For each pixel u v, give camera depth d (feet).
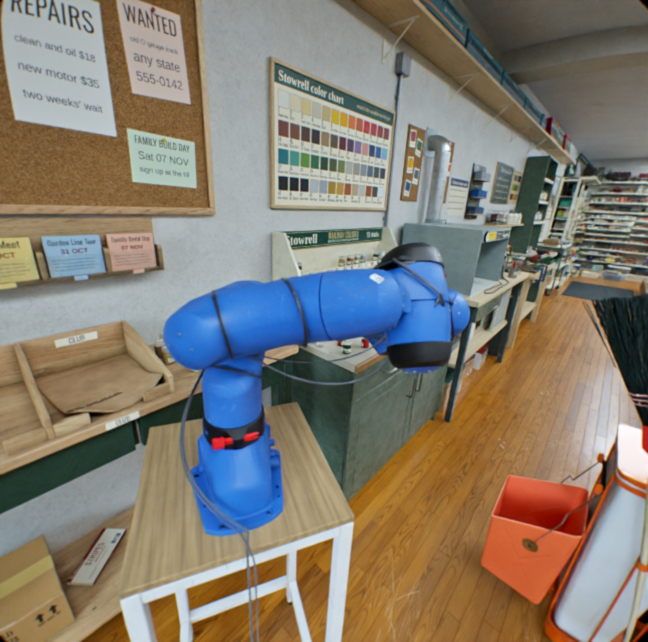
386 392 4.833
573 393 8.676
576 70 8.311
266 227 4.508
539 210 15.063
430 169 7.520
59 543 3.551
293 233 4.737
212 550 1.705
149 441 2.434
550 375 9.575
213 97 3.532
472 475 5.857
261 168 4.205
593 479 5.895
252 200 4.231
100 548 3.465
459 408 7.801
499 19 7.254
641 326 2.417
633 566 2.858
